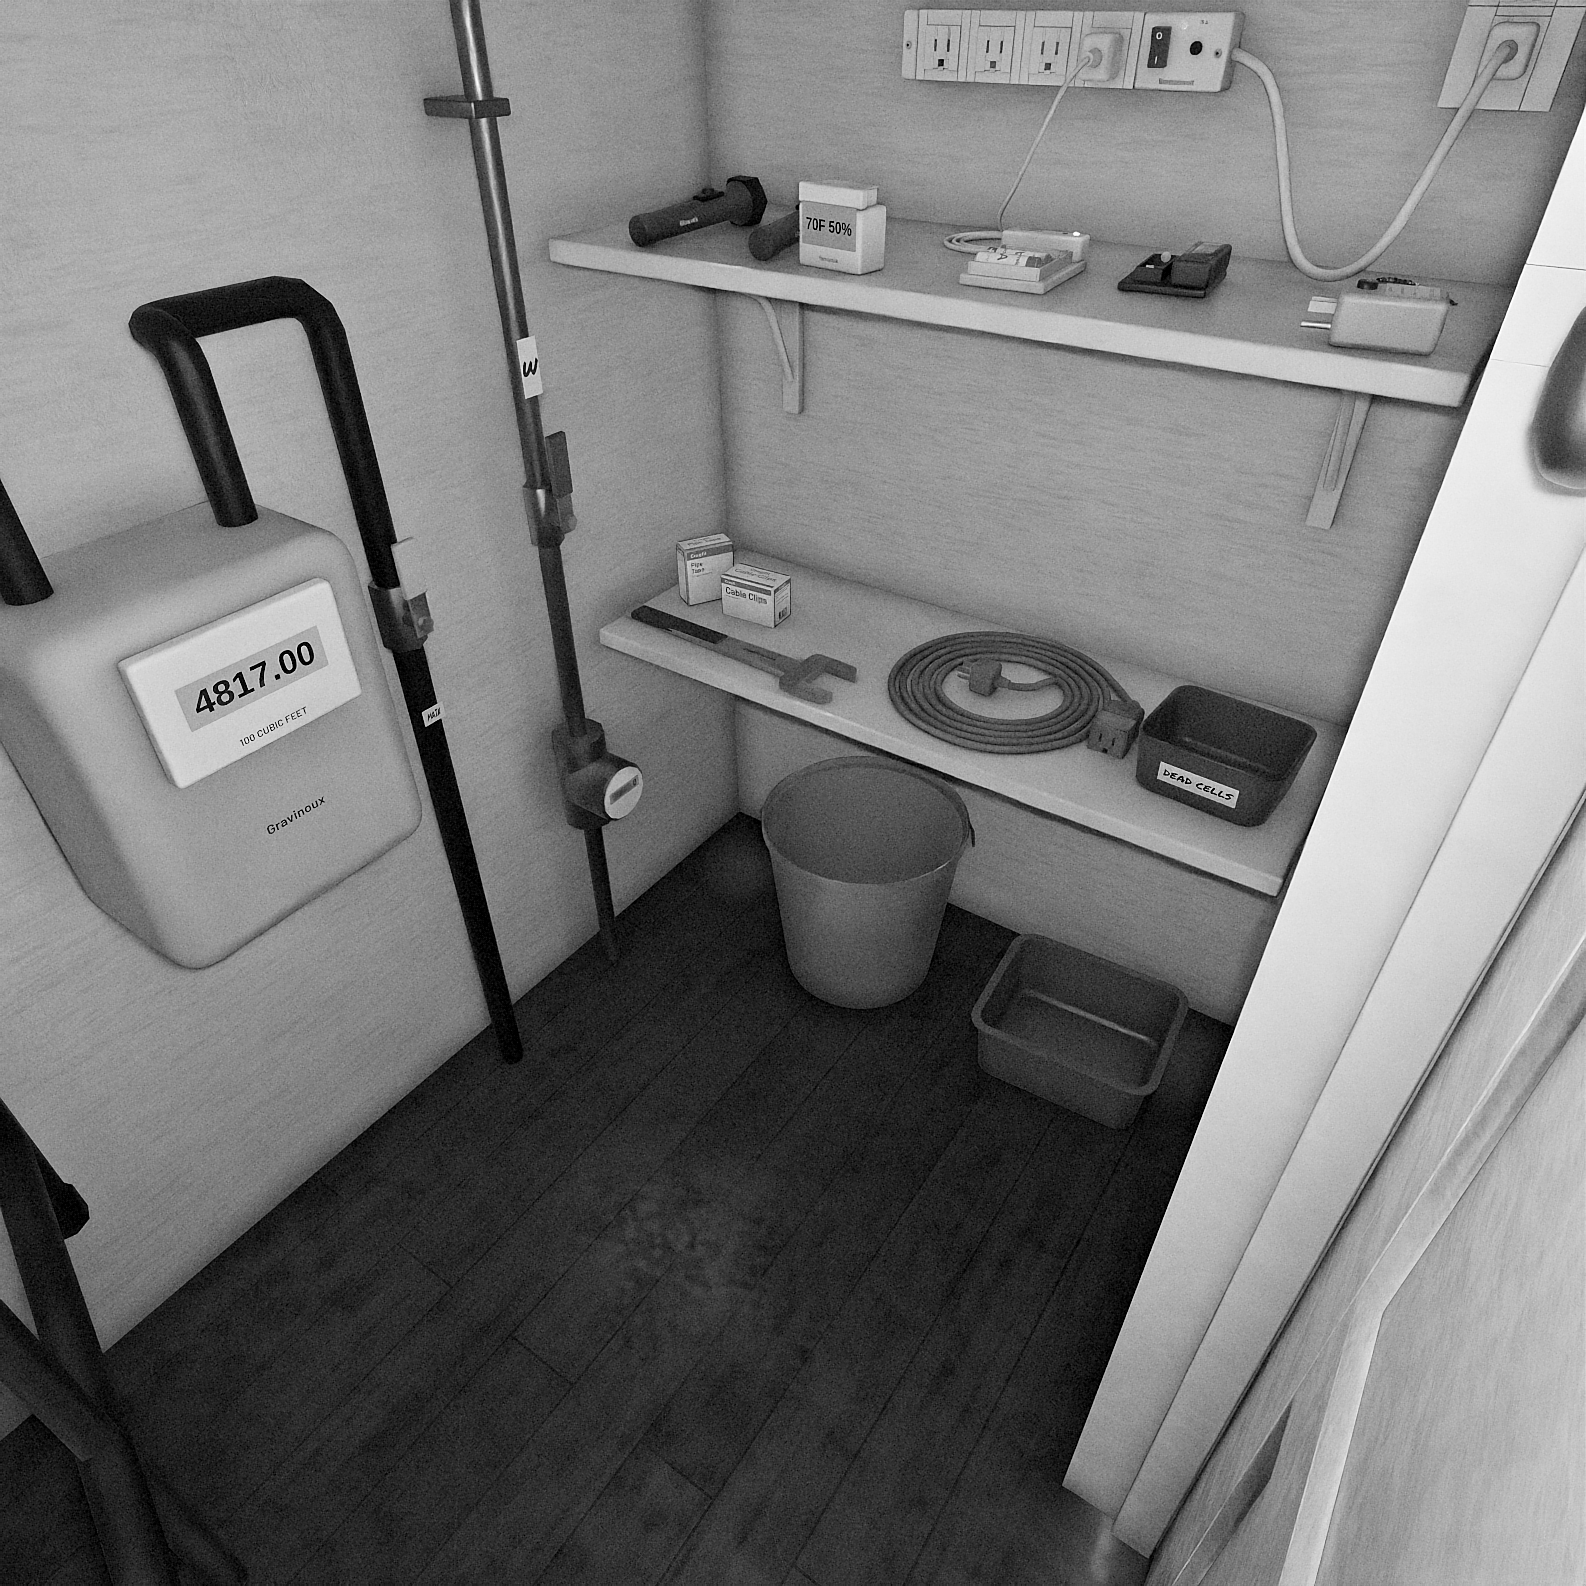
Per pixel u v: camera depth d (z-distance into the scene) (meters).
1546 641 0.371
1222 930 1.259
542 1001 1.361
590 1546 0.886
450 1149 1.188
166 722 0.647
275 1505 0.911
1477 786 0.409
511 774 1.205
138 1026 0.923
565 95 0.954
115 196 0.697
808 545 1.320
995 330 0.773
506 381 1.009
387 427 0.921
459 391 0.970
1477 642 0.393
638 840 1.464
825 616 1.234
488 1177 1.160
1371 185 0.822
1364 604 0.981
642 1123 1.215
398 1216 1.124
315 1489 0.921
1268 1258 0.610
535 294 1.002
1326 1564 0.344
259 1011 1.026
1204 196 0.889
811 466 1.257
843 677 1.120
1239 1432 0.643
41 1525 0.900
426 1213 1.127
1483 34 0.719
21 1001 0.830
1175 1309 0.702
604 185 1.025
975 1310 1.043
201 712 0.663
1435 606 0.395
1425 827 0.440
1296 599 1.014
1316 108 0.817
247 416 0.818
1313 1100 0.547
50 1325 0.641
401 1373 0.997
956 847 1.302
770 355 1.211
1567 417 0.272
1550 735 0.385
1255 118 0.842
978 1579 0.867
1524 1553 0.201
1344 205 0.838
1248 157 0.858
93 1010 0.883
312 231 0.810
